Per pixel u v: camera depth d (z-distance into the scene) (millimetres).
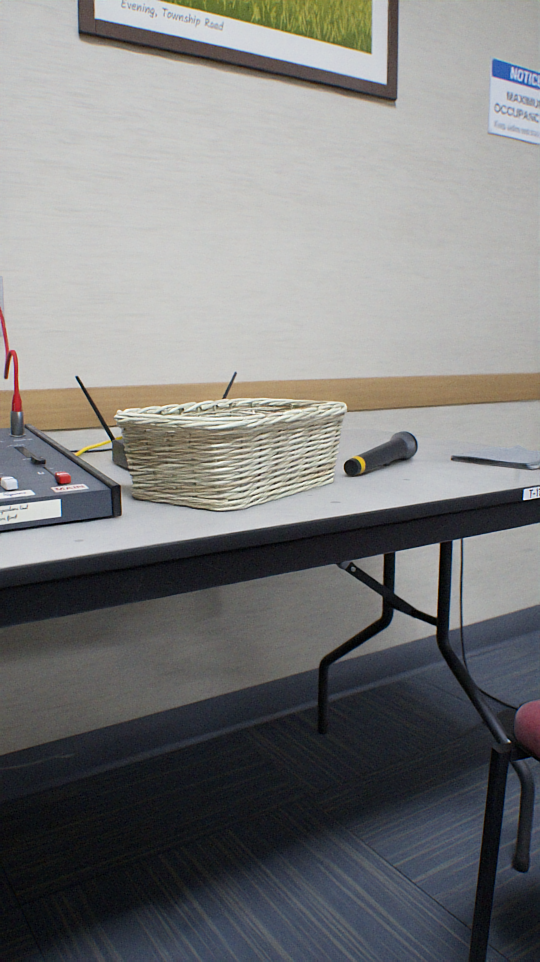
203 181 1630
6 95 1391
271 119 1695
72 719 1651
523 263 2207
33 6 1391
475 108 2020
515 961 1152
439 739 1832
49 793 1612
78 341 1536
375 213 1891
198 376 1694
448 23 1928
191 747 1803
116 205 1536
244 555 869
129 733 1730
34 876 1352
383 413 2001
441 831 1479
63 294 1505
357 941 1200
